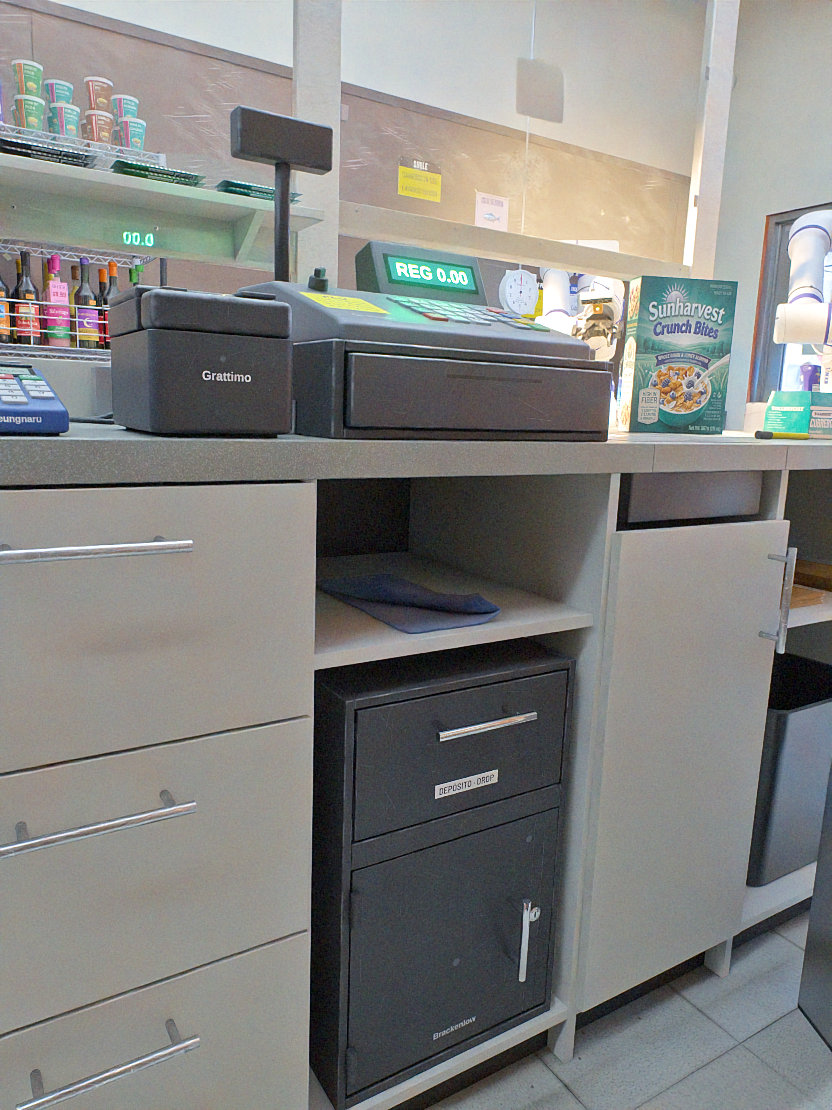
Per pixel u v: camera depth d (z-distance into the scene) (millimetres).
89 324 2699
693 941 1316
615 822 1156
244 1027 877
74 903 752
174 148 3336
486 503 1299
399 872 994
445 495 1401
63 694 714
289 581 813
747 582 1227
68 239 1352
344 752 922
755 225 4592
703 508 1195
